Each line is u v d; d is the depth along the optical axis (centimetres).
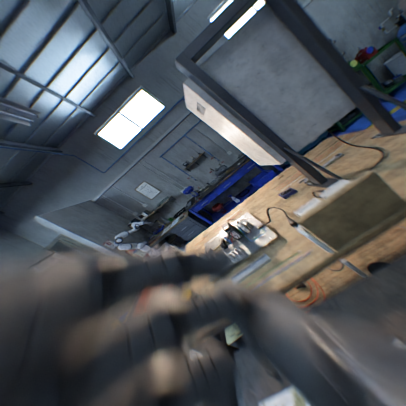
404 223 77.6
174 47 227.1
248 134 59.5
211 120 68.5
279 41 51.1
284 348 6.0
